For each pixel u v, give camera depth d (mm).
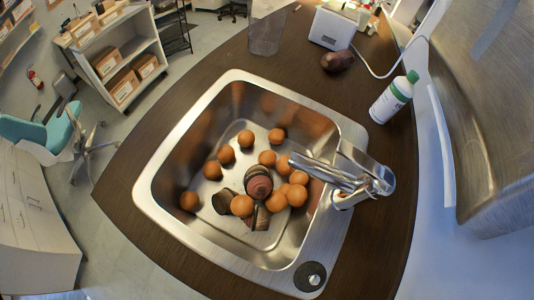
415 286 140
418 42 388
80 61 667
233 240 356
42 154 417
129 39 1118
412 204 233
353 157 180
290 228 371
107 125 1220
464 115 95
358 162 179
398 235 227
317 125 426
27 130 261
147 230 233
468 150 87
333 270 245
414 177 258
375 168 184
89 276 603
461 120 102
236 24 2207
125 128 1240
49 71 815
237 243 345
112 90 1010
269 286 223
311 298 217
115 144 1088
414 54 409
